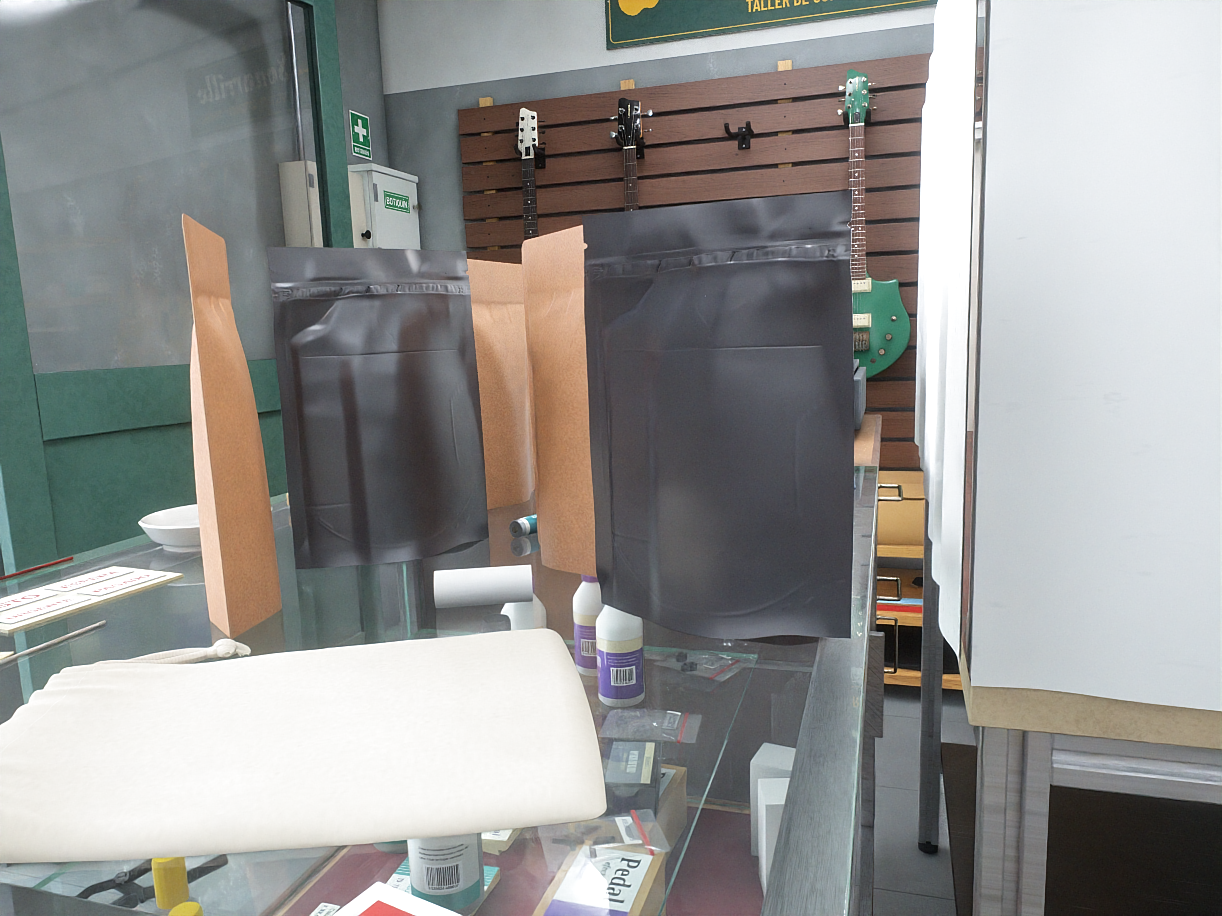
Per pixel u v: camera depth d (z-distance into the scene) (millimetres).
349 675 403
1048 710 538
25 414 1782
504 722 346
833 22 2770
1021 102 486
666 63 2944
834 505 439
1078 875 1377
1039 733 552
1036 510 519
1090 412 501
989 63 486
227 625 481
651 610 484
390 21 3211
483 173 3158
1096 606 515
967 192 538
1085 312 495
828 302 427
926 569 1741
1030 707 541
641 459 478
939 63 960
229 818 285
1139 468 495
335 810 289
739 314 438
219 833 280
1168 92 464
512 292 840
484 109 3119
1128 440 496
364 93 3147
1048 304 500
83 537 1916
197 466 489
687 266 454
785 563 445
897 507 2477
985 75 512
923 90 2691
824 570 444
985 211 498
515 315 841
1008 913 585
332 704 371
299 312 594
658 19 2917
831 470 438
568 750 324
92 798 301
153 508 2067
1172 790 533
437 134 3227
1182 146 465
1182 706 504
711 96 2881
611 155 3009
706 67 2907
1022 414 512
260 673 408
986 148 501
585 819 289
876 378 2902
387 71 3246
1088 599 517
